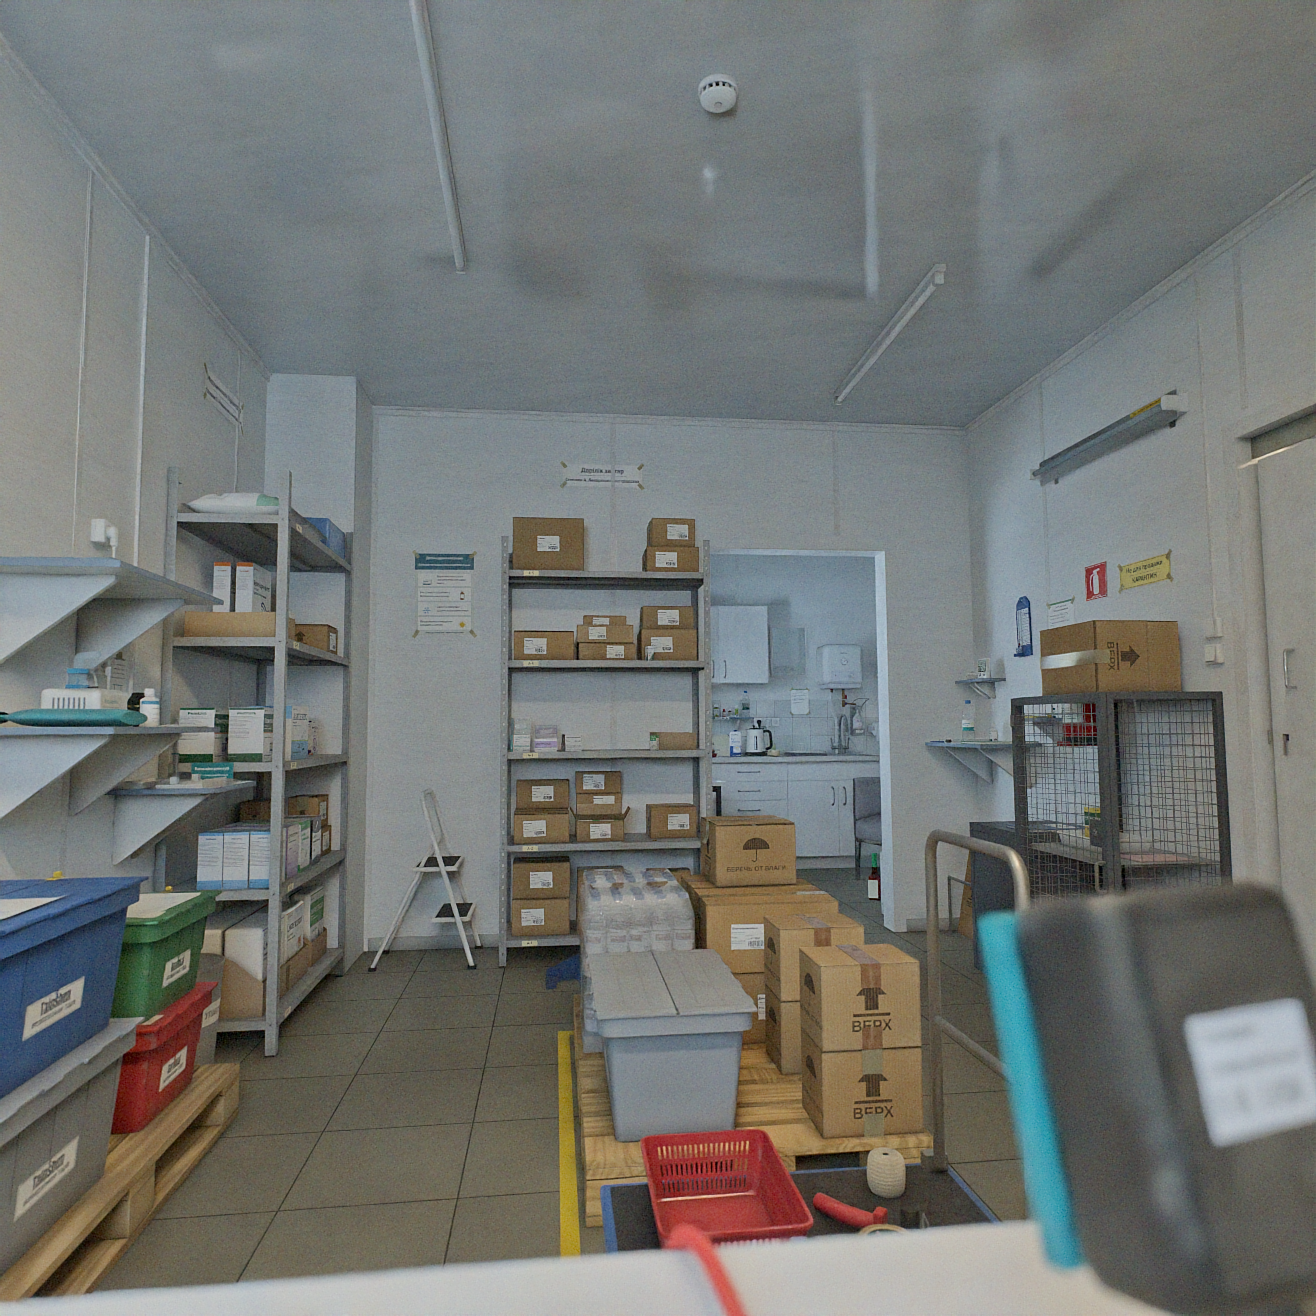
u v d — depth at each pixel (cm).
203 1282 175.4
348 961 404.2
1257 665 293.6
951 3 204.3
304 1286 38.2
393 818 443.1
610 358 399.3
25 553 224.2
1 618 208.8
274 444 410.5
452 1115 250.4
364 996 362.7
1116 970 25.4
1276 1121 25.0
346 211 284.6
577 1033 275.1
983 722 475.4
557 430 467.8
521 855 449.3
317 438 413.1
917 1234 41.8
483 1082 273.6
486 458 462.1
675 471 474.0
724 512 475.6
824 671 720.0
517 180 269.2
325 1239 189.9
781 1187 164.2
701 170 265.0
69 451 244.5
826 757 679.2
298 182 269.4
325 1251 185.5
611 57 220.0
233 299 342.2
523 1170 219.0
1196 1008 25.3
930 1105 254.8
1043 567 417.4
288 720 327.0
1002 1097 259.9
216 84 228.3
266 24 209.0
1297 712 281.9
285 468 410.3
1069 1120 26.3
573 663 419.5
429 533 455.7
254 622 310.5
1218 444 307.5
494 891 446.4
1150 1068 24.5
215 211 284.1
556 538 427.9
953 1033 178.2
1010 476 447.8
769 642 742.4
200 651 333.3
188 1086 236.2
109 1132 189.7
